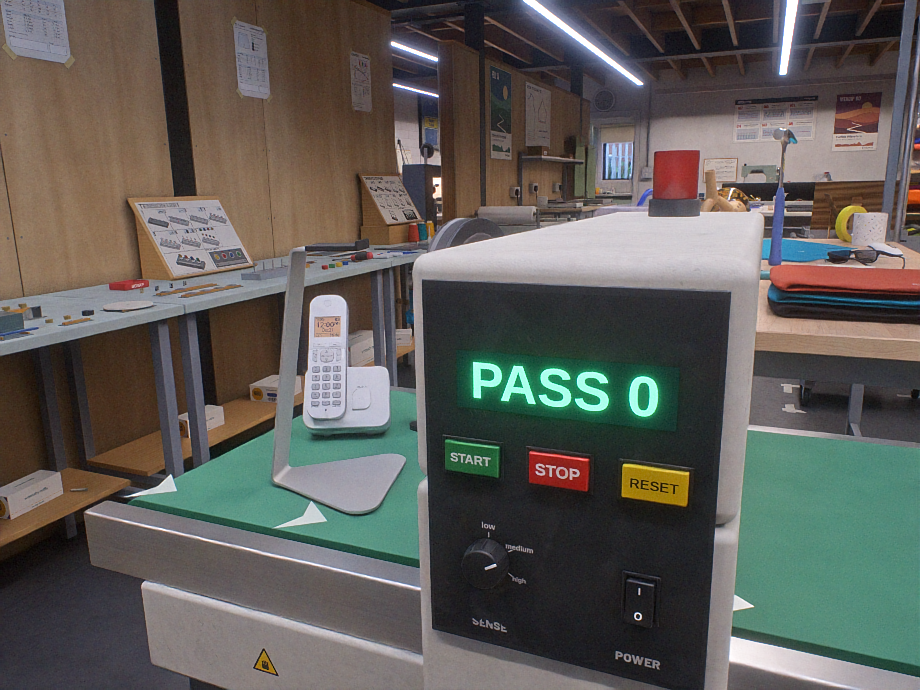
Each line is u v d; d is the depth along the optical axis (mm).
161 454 2349
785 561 582
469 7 5246
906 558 584
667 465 386
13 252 2114
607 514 408
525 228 5315
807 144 9236
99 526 700
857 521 648
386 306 3128
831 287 1065
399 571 585
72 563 2148
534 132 6637
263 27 3063
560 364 399
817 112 9115
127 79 2441
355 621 593
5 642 1775
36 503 1969
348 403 882
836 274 1199
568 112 7709
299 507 697
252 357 3154
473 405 427
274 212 3222
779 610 516
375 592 577
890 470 760
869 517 656
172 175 2661
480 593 454
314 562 602
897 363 984
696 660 405
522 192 6326
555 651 441
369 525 657
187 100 2702
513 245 469
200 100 2759
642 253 401
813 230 4008
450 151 5037
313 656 614
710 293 360
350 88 3725
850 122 8989
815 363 1026
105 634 1800
